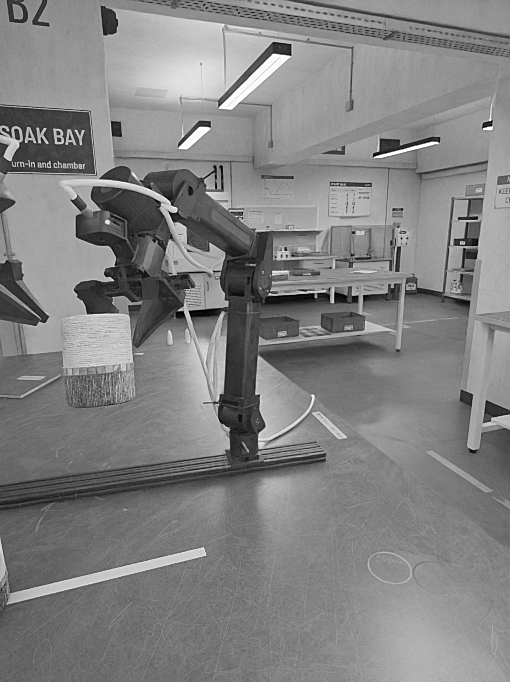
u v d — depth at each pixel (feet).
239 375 2.746
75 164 5.629
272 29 7.500
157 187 1.994
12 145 1.490
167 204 1.875
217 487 2.784
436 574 2.069
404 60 12.238
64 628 1.812
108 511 2.560
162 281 1.682
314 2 6.614
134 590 1.998
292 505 2.595
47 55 5.269
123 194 1.730
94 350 1.512
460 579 2.038
